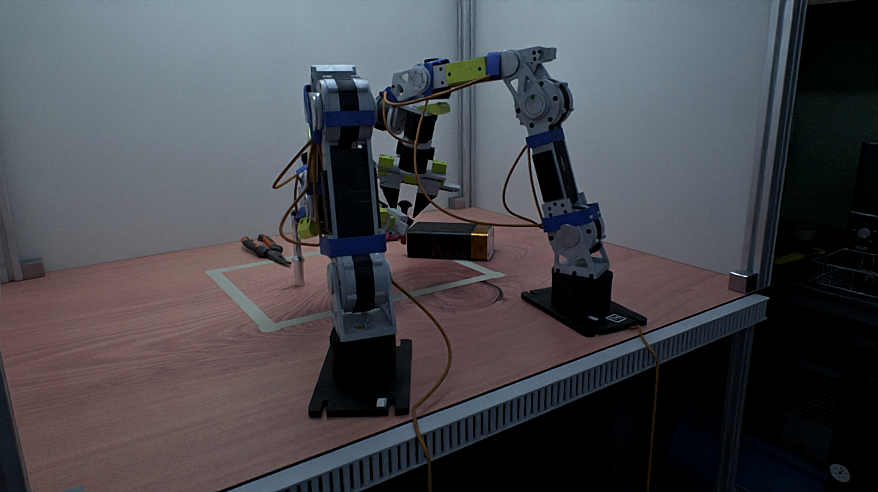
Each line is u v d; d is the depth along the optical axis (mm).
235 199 1579
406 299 1174
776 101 1107
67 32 1304
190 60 1451
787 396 1587
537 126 1038
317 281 1285
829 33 1711
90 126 1364
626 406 1976
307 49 1603
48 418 780
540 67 1078
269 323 1069
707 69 1249
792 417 1564
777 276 1355
